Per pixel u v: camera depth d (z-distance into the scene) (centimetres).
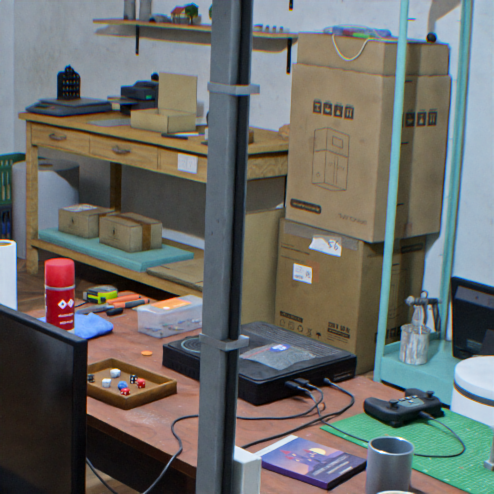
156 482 215.9
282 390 245.2
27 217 596.1
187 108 520.2
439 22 445.7
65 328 261.6
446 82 445.5
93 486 378.4
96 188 648.1
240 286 159.3
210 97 150.3
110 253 556.1
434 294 488.8
